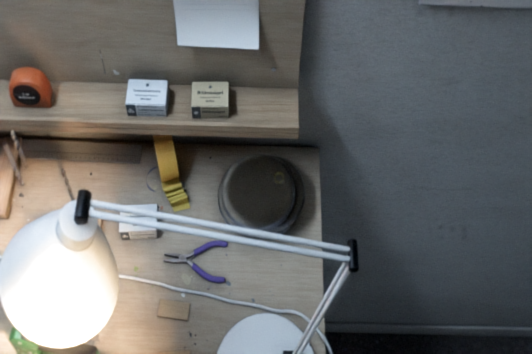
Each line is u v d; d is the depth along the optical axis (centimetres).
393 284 199.3
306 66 130.6
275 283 132.9
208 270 133.8
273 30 119.2
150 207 136.5
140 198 140.9
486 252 184.3
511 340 224.4
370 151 150.8
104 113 126.4
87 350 120.0
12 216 138.2
